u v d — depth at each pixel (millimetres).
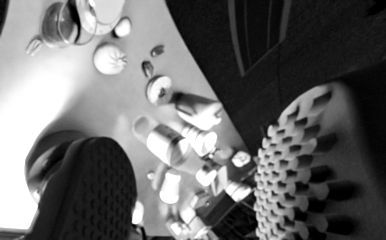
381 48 1946
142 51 301
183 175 619
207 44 1257
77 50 277
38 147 366
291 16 1378
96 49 276
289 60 1644
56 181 59
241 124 2073
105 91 345
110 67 282
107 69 287
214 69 1418
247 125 2129
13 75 280
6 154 376
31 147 383
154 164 530
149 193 615
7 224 503
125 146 454
